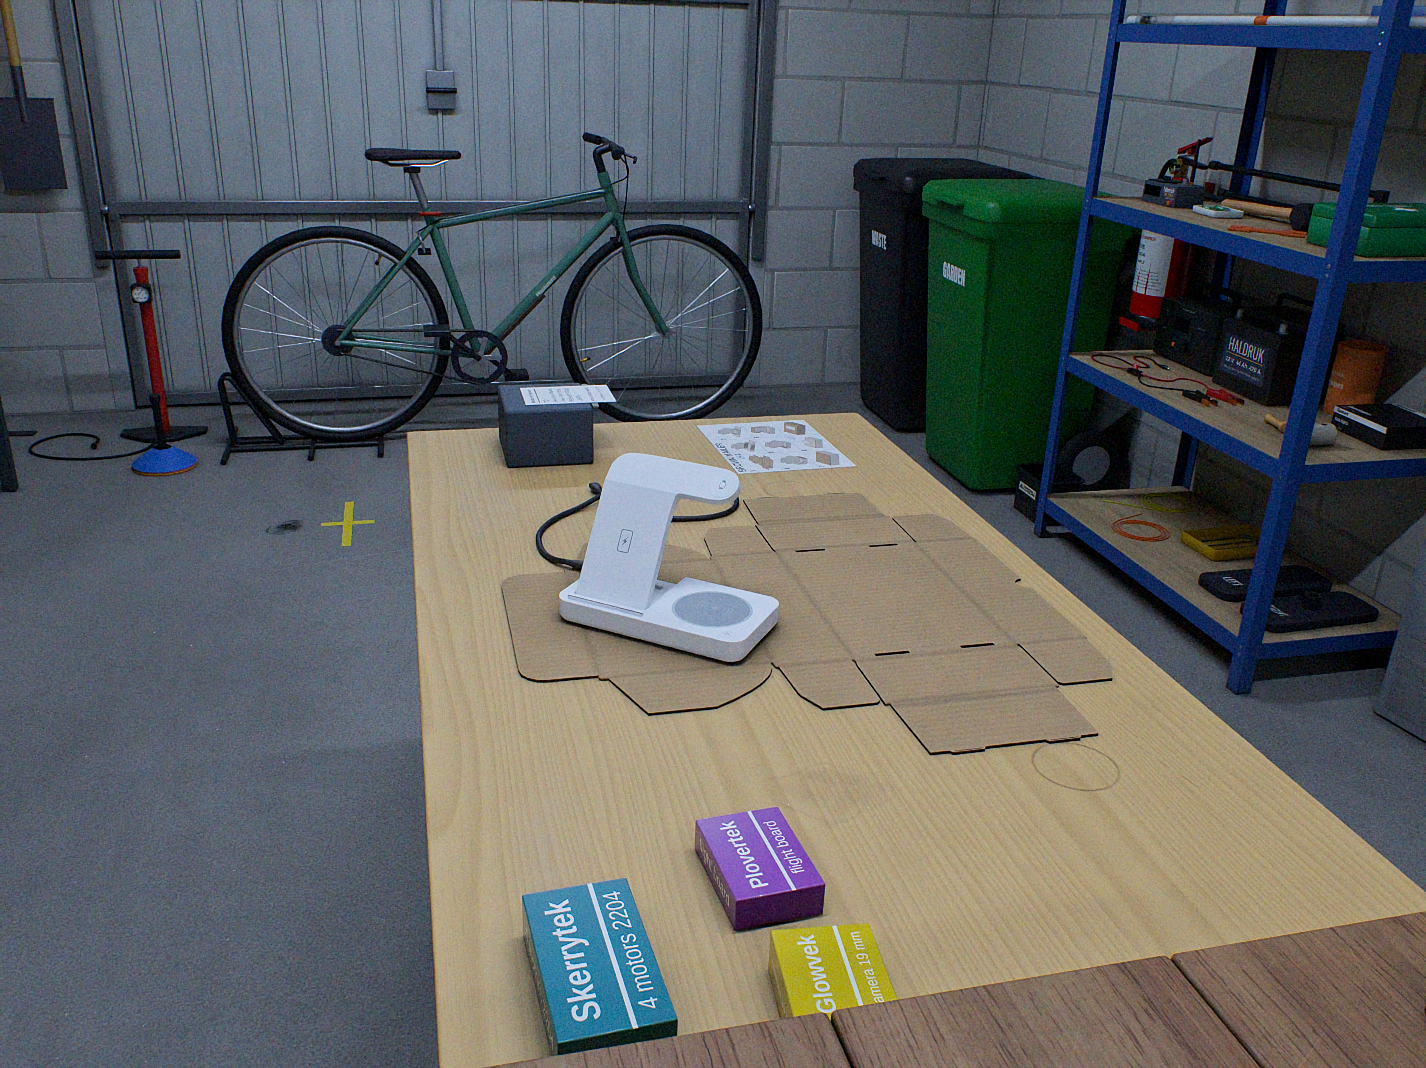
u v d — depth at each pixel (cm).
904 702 100.3
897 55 427.7
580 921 70.3
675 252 440.4
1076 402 355.9
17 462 362.1
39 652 256.2
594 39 405.6
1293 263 231.3
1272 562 244.2
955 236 347.8
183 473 358.0
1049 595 121.1
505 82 404.1
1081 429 360.4
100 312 397.8
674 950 72.9
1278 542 242.5
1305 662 270.6
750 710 98.9
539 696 99.8
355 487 351.9
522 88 406.1
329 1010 166.7
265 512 332.1
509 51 400.1
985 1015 50.2
